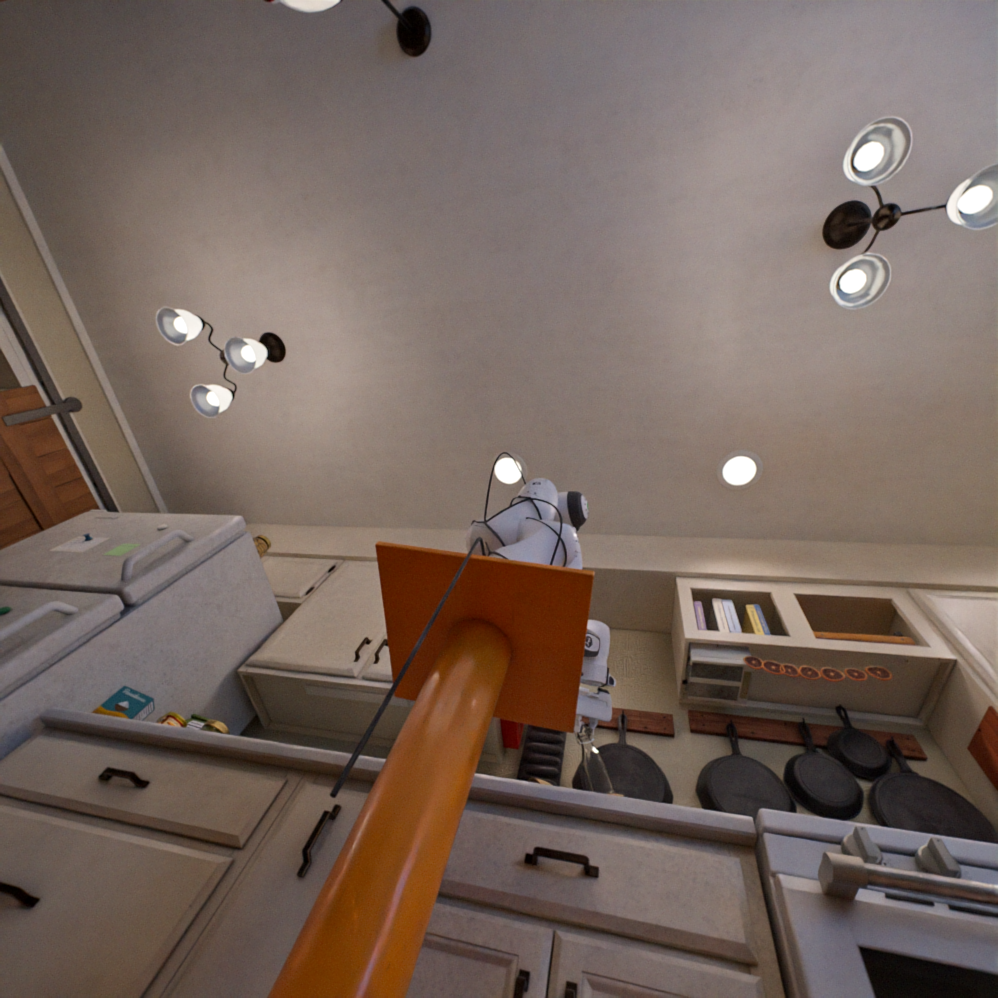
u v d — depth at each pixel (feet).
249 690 5.758
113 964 2.284
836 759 4.965
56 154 6.768
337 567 7.598
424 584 2.493
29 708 3.730
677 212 5.490
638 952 2.148
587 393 6.654
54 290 7.607
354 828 1.637
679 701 5.869
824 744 5.142
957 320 5.374
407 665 1.549
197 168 6.433
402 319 6.753
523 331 6.464
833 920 2.067
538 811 2.808
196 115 6.139
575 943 2.187
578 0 4.868
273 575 7.415
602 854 2.511
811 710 5.538
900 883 2.013
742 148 5.109
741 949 2.126
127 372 8.217
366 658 5.540
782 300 5.652
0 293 6.822
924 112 4.687
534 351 6.553
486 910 2.387
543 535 3.327
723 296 5.766
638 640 6.923
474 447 7.414
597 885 2.385
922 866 2.234
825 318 5.640
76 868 2.702
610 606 7.018
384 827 1.579
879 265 4.301
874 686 5.318
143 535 5.484
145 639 4.626
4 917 2.508
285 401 7.786
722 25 4.723
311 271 6.727
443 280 6.392
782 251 5.439
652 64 4.965
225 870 2.648
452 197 5.923
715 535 7.198
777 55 4.733
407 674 2.848
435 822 1.646
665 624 6.948
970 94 4.565
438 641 2.663
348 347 7.122
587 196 5.611
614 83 5.099
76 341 7.929
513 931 2.247
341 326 6.997
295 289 6.896
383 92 5.587
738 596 6.241
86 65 6.156
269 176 6.279
